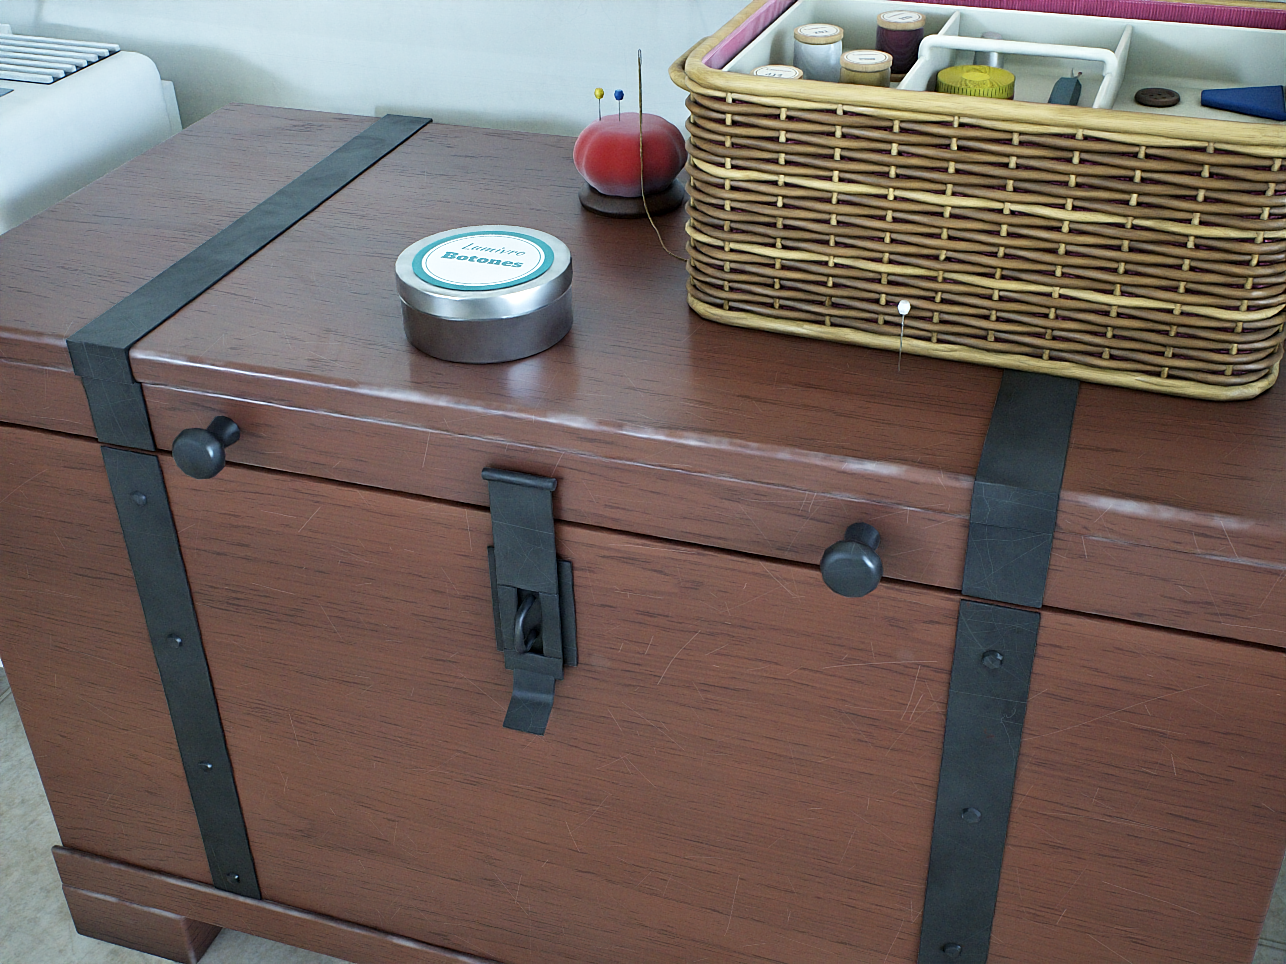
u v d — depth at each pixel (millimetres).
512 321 684
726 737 728
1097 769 663
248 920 942
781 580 665
